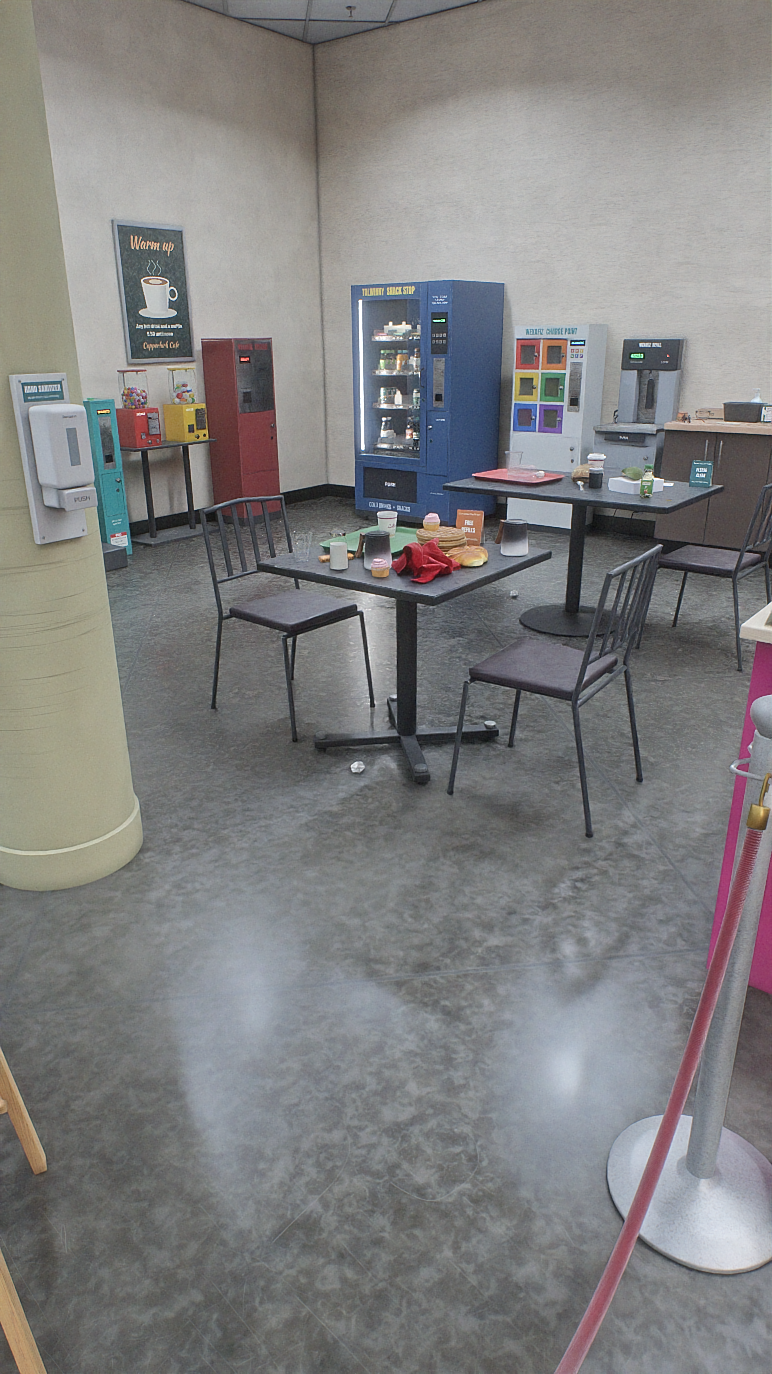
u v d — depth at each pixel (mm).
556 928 2383
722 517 5936
